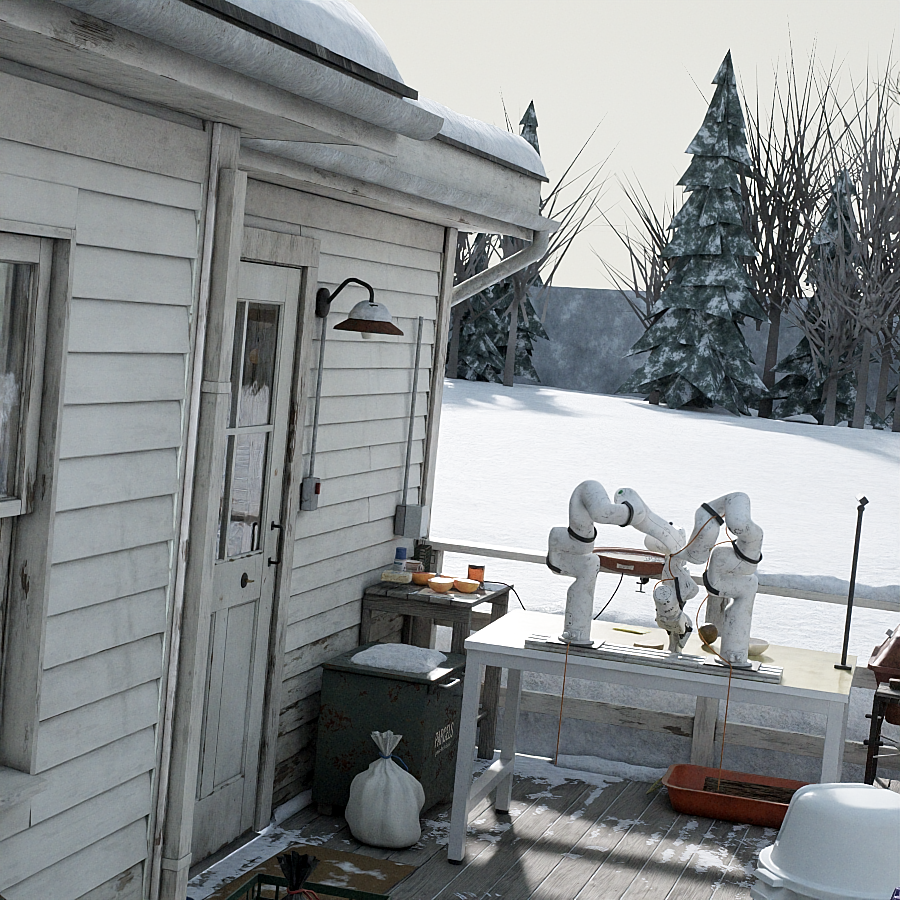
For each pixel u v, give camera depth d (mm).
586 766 7774
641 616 8178
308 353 6383
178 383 3962
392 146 4164
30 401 3425
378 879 6021
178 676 4080
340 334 6739
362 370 7041
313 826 6589
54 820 3658
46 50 2990
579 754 7883
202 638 4092
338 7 3838
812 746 7505
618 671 6104
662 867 6490
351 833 6469
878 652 6999
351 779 6677
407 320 7501
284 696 6612
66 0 2573
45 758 3575
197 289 3992
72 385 3509
